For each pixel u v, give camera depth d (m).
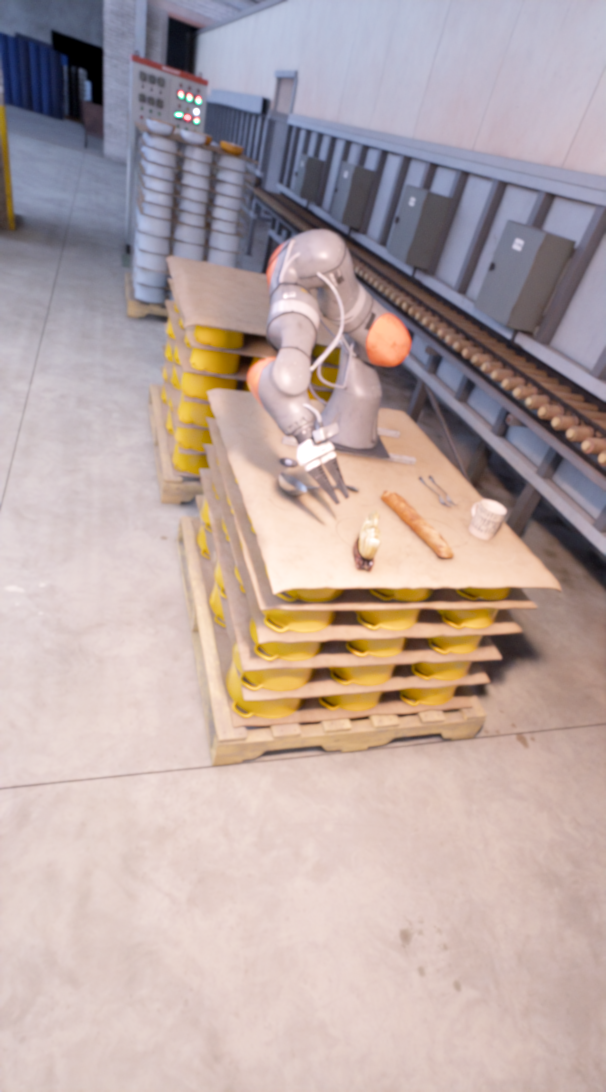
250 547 1.647
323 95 5.833
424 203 3.583
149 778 1.704
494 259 2.926
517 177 3.040
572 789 2.044
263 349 2.640
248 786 1.759
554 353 2.763
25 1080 1.152
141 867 1.503
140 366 4.212
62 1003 1.253
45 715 1.788
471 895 1.651
